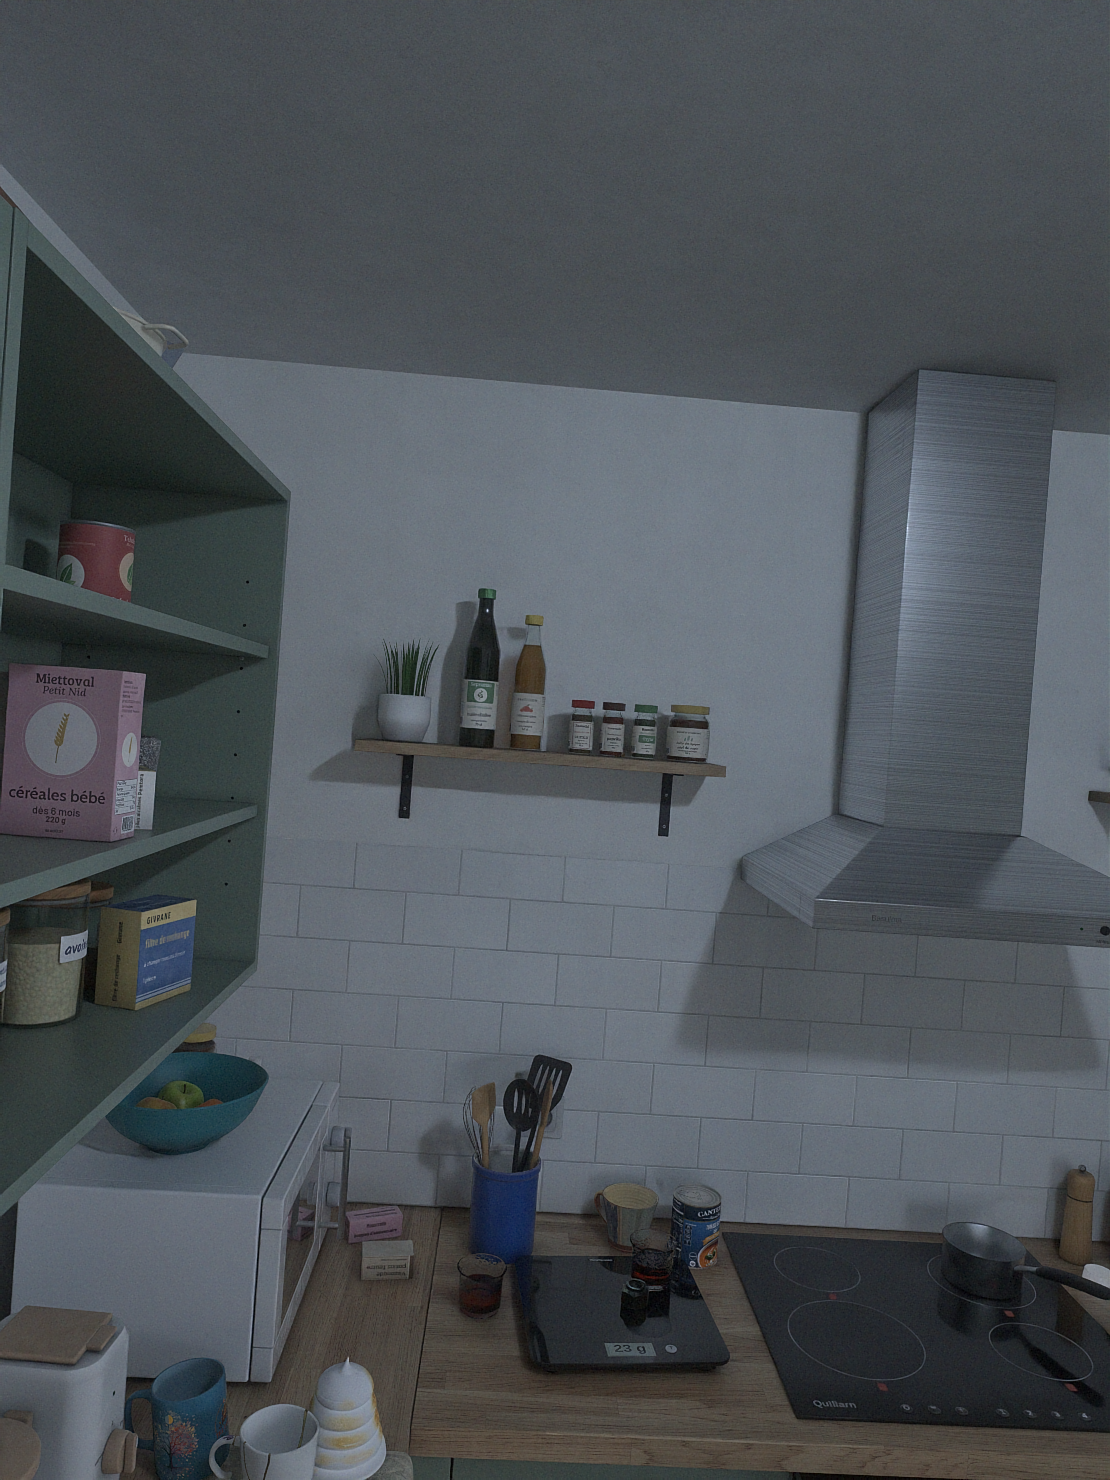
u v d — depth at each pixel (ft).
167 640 4.076
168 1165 4.835
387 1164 6.462
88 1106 3.107
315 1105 5.714
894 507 5.925
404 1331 5.150
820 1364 5.098
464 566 6.455
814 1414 4.714
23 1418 3.551
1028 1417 4.803
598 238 4.481
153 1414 4.054
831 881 5.113
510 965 6.478
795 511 6.540
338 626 6.426
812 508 6.545
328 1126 5.757
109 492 4.945
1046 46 3.072
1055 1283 6.061
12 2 3.218
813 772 6.569
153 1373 4.585
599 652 6.499
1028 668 5.753
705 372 6.031
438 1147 6.474
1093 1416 4.848
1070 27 2.986
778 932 6.548
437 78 3.442
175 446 4.067
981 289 4.699
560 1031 6.497
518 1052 6.487
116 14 3.238
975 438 5.722
